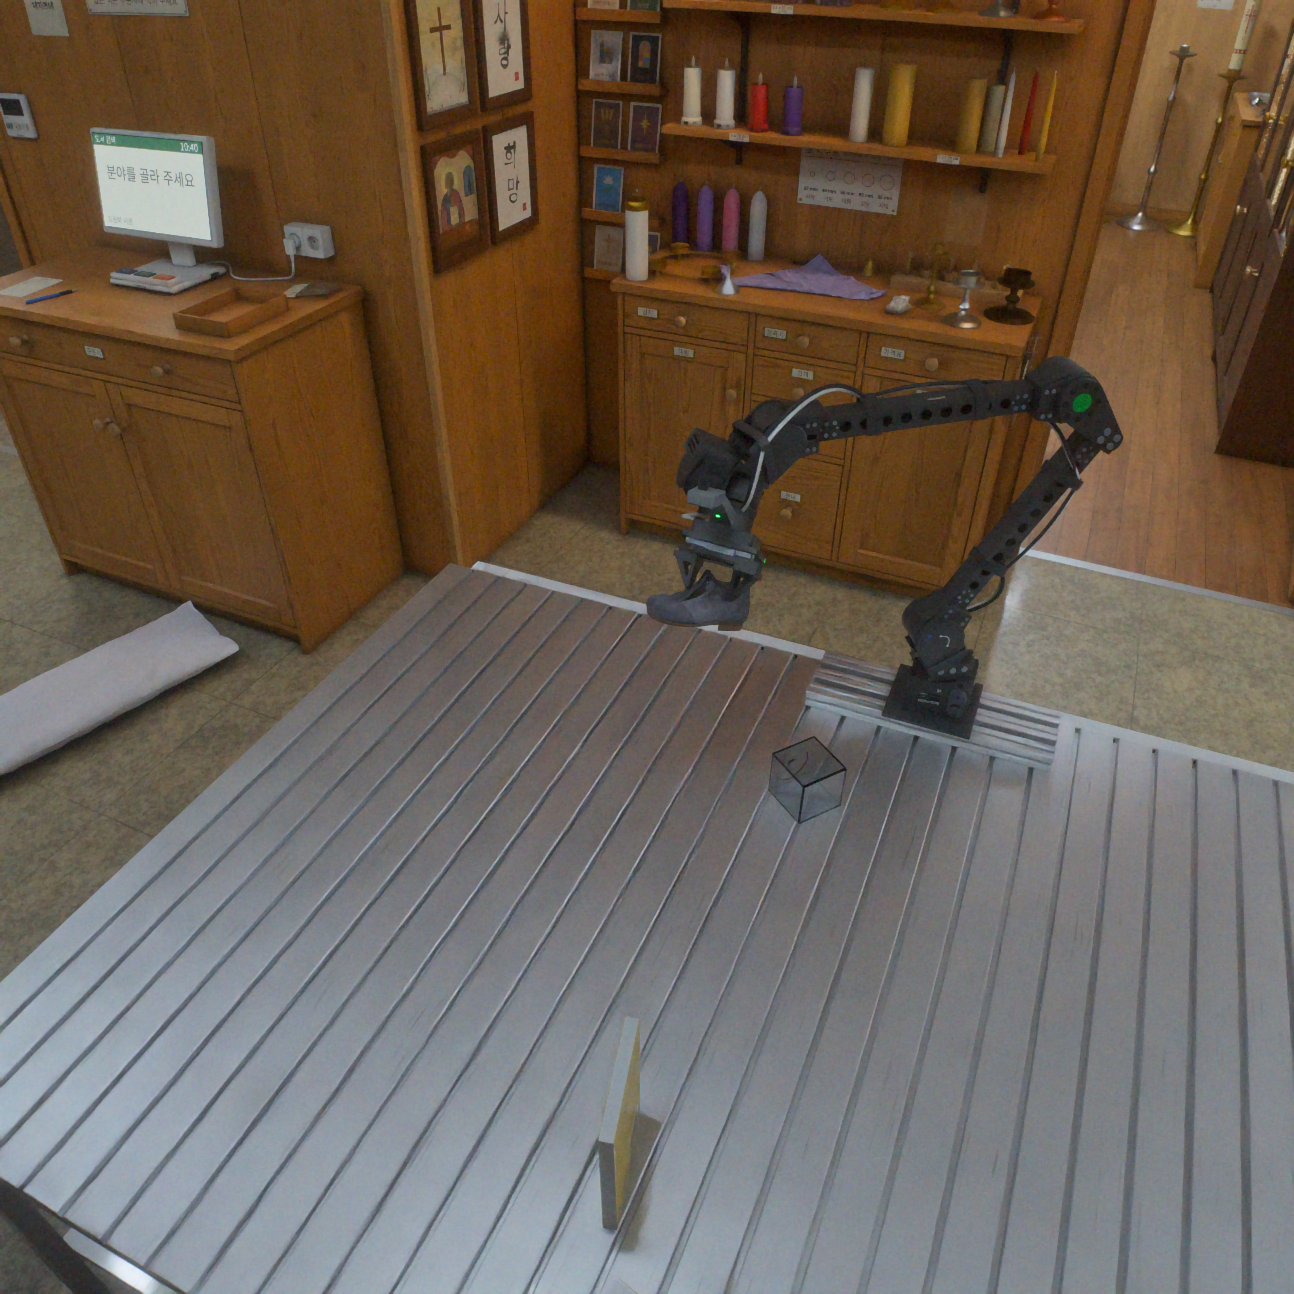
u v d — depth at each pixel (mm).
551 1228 1005
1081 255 2721
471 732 1596
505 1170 1051
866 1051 1177
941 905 1333
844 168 2864
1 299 2606
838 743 1583
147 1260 972
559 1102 1119
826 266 2992
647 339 2966
